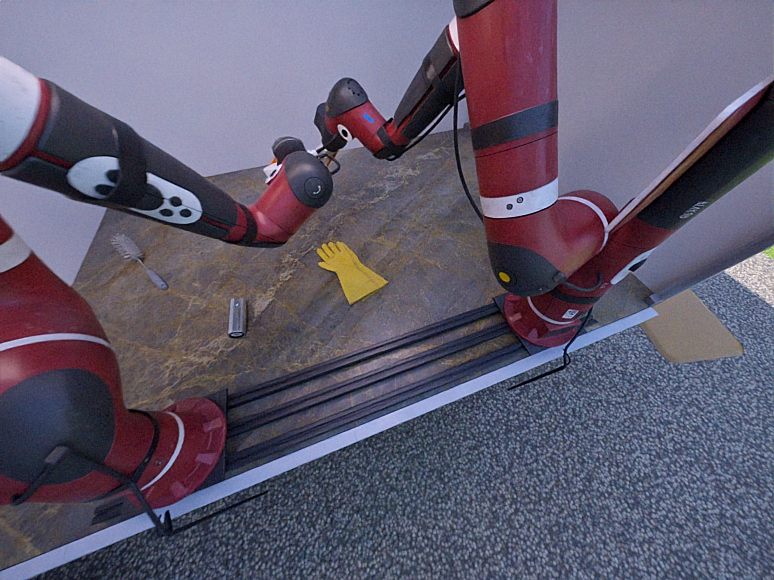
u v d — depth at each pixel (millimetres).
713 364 1547
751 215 564
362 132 594
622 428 1357
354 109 564
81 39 746
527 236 344
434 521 1153
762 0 475
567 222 384
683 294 1809
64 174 210
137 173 244
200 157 1096
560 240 358
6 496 289
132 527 500
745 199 566
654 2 610
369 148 625
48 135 192
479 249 905
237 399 601
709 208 624
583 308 550
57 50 747
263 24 847
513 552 1096
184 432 490
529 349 660
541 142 285
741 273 1935
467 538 1121
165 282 818
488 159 314
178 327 740
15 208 740
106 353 350
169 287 819
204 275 846
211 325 743
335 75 1027
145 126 952
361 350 667
